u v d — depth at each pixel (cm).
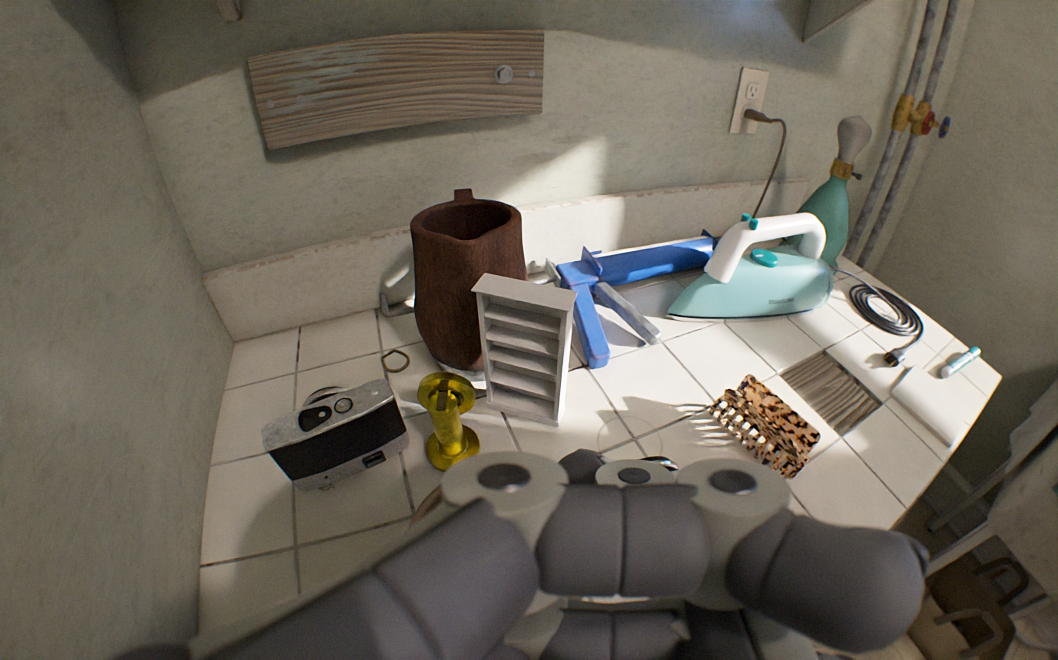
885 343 50.8
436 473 35.3
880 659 74.1
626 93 50.7
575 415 41.2
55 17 14.0
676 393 43.7
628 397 43.2
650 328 48.7
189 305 36.5
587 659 6.2
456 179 49.3
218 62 29.8
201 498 29.5
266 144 35.4
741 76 55.0
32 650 7.4
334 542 29.1
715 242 61.1
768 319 53.9
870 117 74.1
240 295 43.5
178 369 31.8
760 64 55.2
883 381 44.7
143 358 26.3
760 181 70.4
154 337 28.6
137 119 27.6
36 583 9.5
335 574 27.0
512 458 7.7
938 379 44.6
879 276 124.9
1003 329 83.6
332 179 42.7
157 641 16.3
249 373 43.2
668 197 62.4
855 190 88.7
